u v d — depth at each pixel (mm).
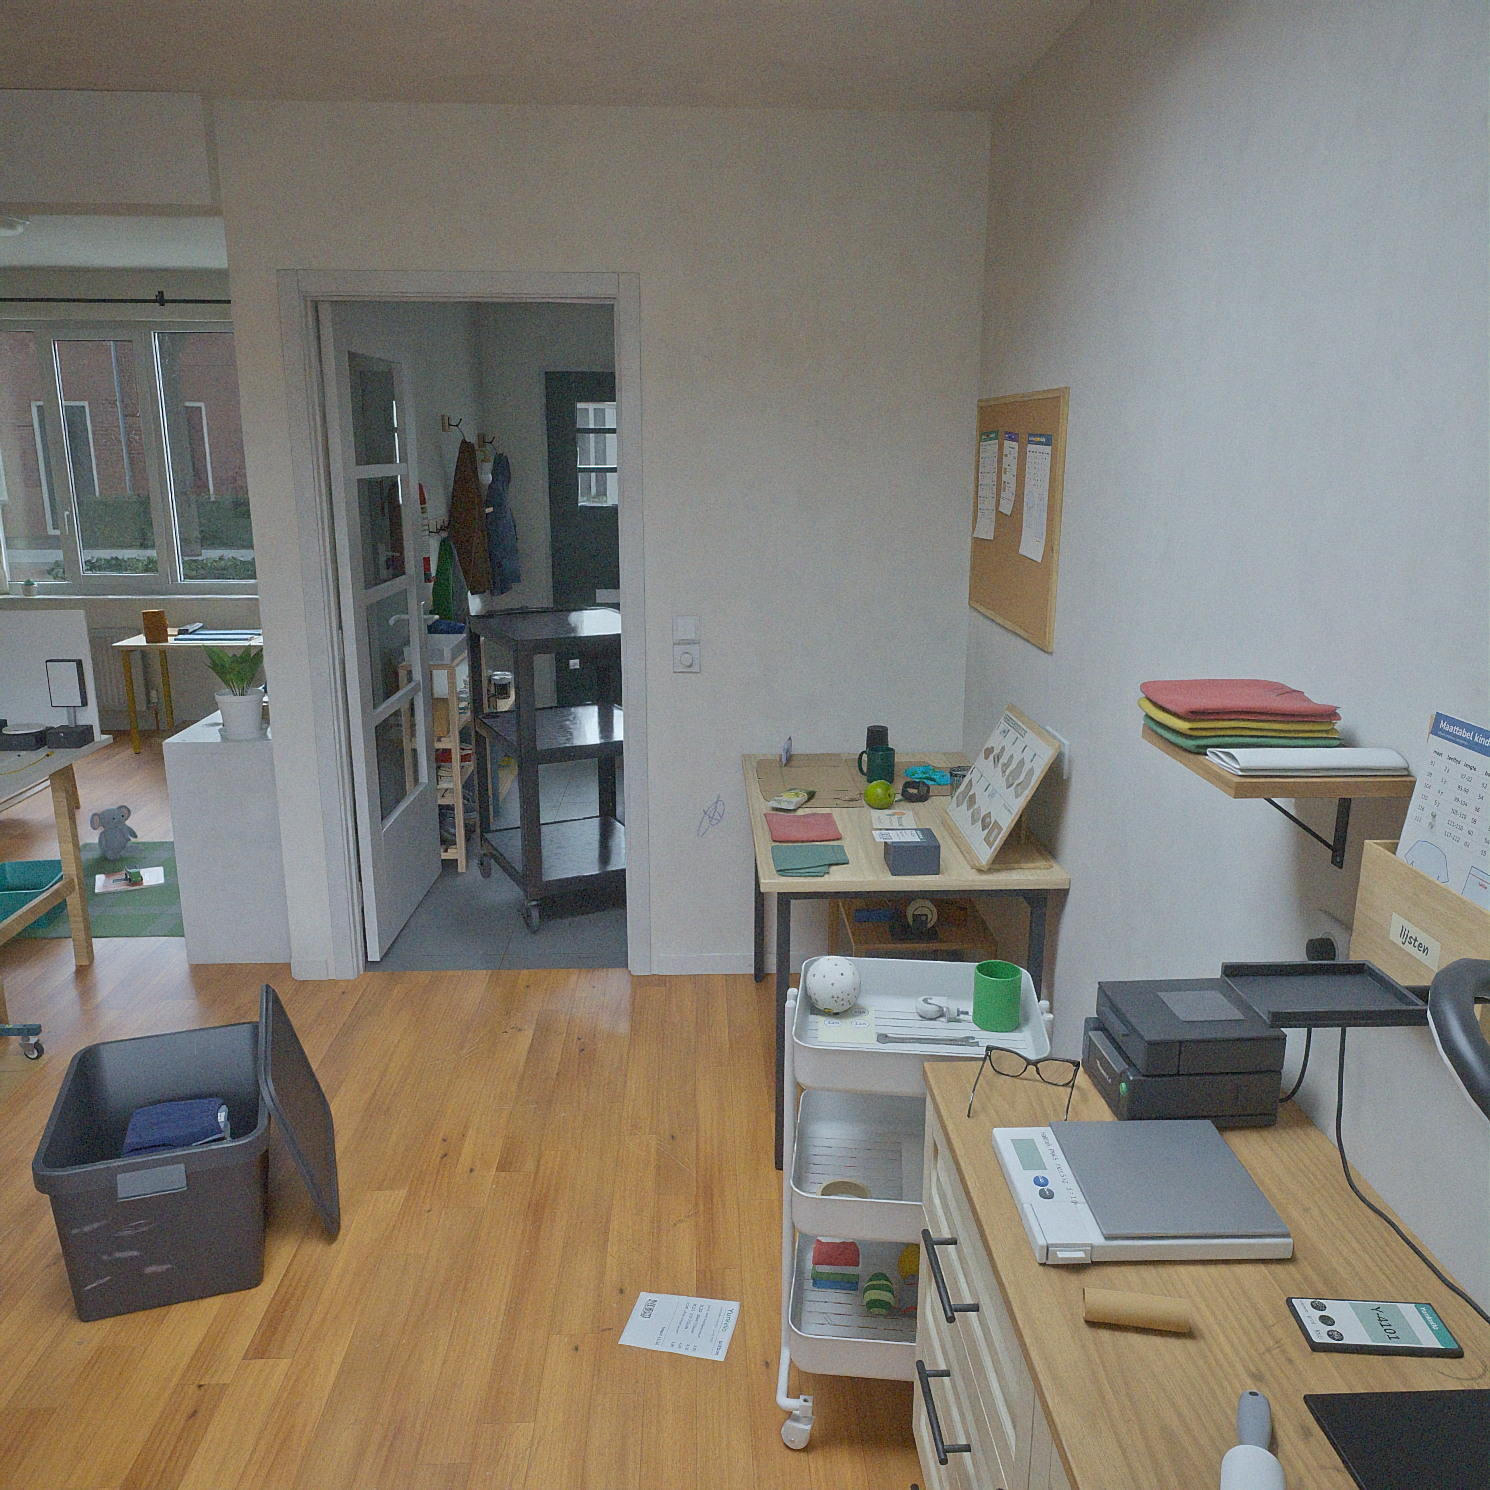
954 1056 1887
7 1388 2244
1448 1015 839
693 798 3864
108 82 3172
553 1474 2062
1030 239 3038
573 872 4376
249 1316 2431
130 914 4478
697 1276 2552
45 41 2847
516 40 2828
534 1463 2084
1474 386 1312
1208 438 1993
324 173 3383
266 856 3987
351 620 3791
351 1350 2341
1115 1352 1239
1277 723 1520
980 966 2171
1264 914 1808
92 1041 3539
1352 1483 1084
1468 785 1299
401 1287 2516
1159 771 2214
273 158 3368
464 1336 2379
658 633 3732
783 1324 2201
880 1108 2300
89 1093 2750
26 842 5284
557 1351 2340
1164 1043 1599
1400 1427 1130
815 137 3415
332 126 3355
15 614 3796
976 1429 1534
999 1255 1386
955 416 3615
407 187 3401
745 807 3878
